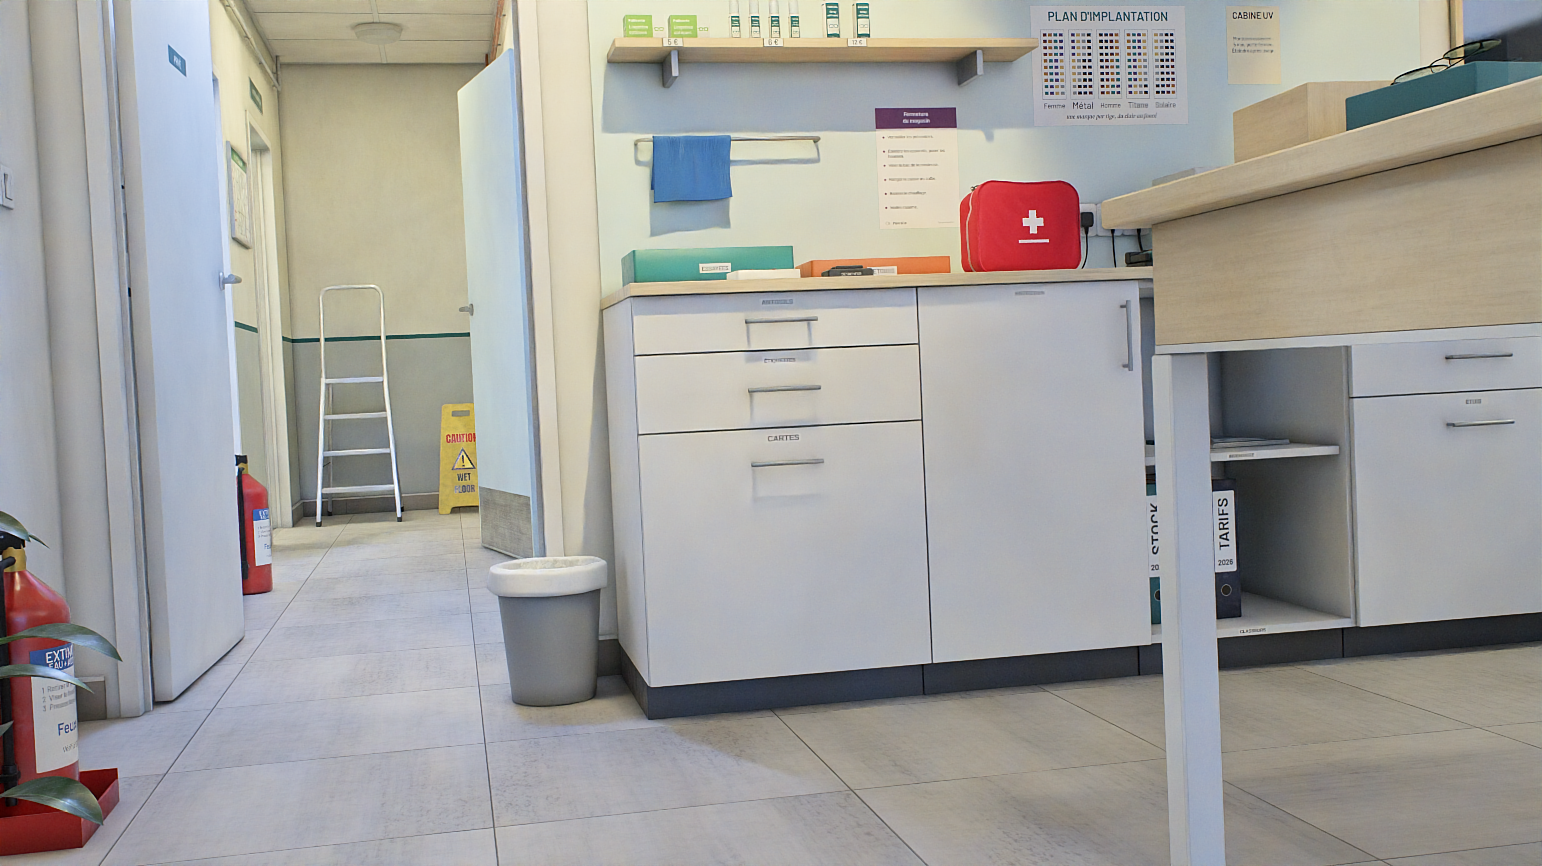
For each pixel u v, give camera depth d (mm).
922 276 3181
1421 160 1319
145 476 3554
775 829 2377
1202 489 1813
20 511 3099
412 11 7658
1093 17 3885
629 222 3655
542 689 3346
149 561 3560
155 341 3579
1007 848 2235
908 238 3799
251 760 2986
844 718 3110
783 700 3235
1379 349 3426
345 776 2827
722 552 3128
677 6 3666
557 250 3630
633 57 3586
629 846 2325
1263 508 3795
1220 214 1671
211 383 4182
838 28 3642
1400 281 1365
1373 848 2170
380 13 7667
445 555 6458
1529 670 3292
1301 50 4007
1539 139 1188
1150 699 3163
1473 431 3480
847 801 2513
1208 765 1823
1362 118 1532
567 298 3638
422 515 8544
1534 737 2739
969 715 3088
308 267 8787
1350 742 2754
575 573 3326
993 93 3836
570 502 3651
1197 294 1730
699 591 3120
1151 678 3368
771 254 3399
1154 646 3408
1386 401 3433
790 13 3627
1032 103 3858
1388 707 3008
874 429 3189
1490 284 1250
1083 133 3888
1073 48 3876
